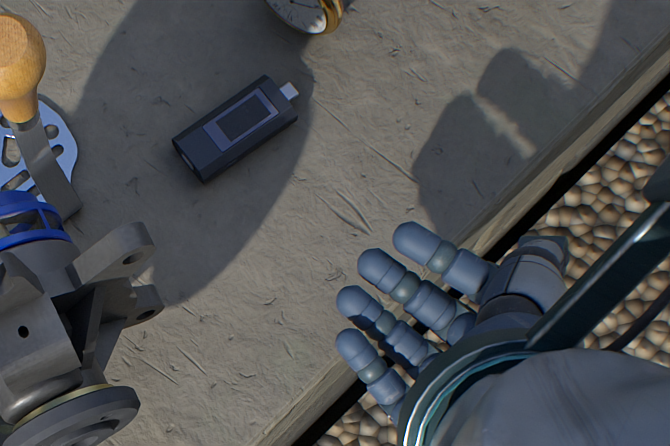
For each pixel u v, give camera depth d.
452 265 0.480
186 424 0.543
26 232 0.462
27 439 0.451
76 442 0.465
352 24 0.569
